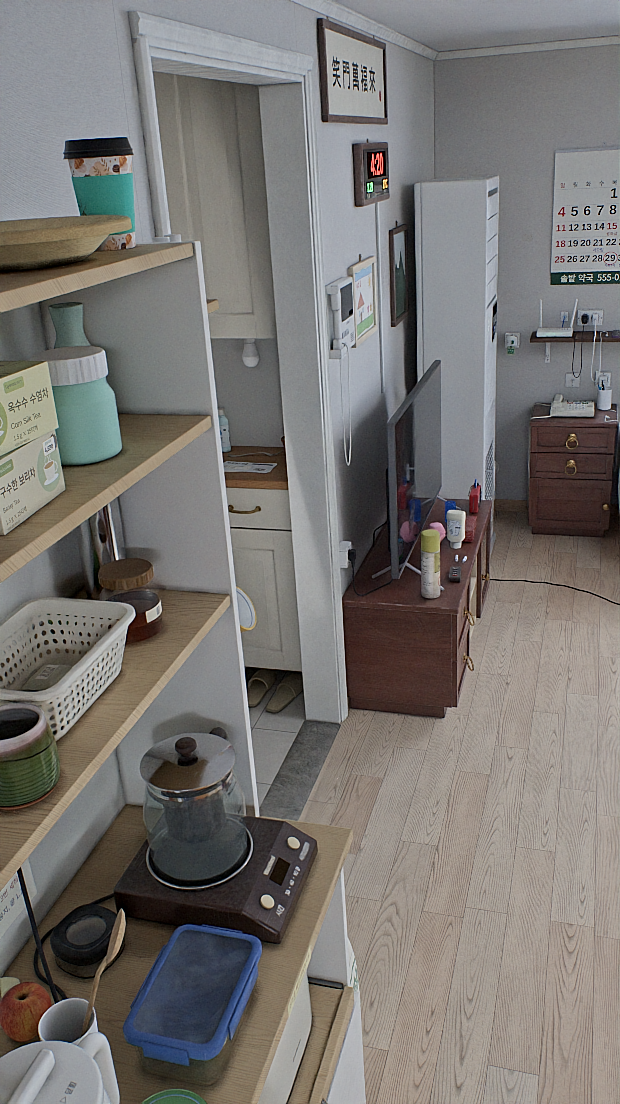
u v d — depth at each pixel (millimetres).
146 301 1314
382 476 3845
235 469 3245
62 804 1019
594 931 2422
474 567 3817
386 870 2671
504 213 4598
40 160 1394
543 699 3435
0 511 946
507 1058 2102
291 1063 1531
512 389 4929
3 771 978
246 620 1584
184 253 1239
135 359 1354
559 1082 2041
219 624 1500
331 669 3278
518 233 4616
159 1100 1155
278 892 1430
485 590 4065
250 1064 1210
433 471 3833
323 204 2815
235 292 2905
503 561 4579
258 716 3443
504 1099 2013
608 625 3922
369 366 3512
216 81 2672
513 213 4586
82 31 1484
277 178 2663
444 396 4126
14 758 977
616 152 4353
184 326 1313
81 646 1279
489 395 4252
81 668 1103
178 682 1570
